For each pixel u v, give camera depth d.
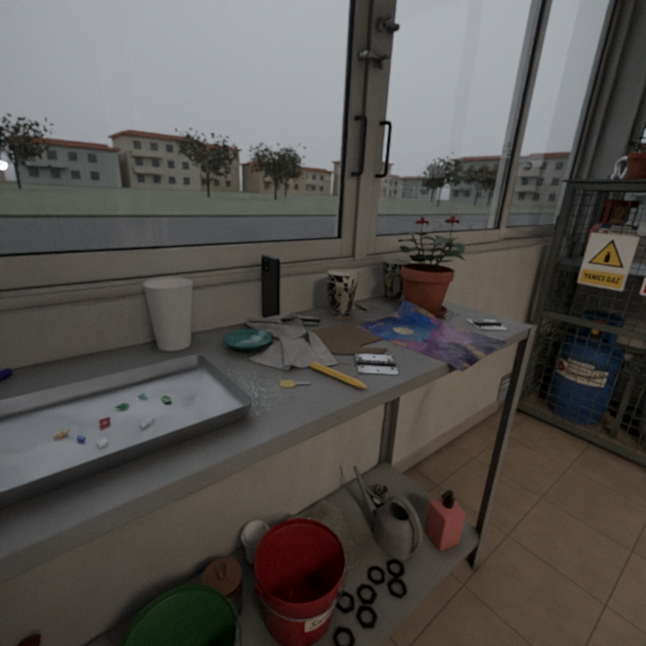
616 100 1.993
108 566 0.881
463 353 0.781
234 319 0.906
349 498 1.324
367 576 1.060
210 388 0.601
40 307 0.670
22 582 0.768
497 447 1.123
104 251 0.727
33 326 0.656
